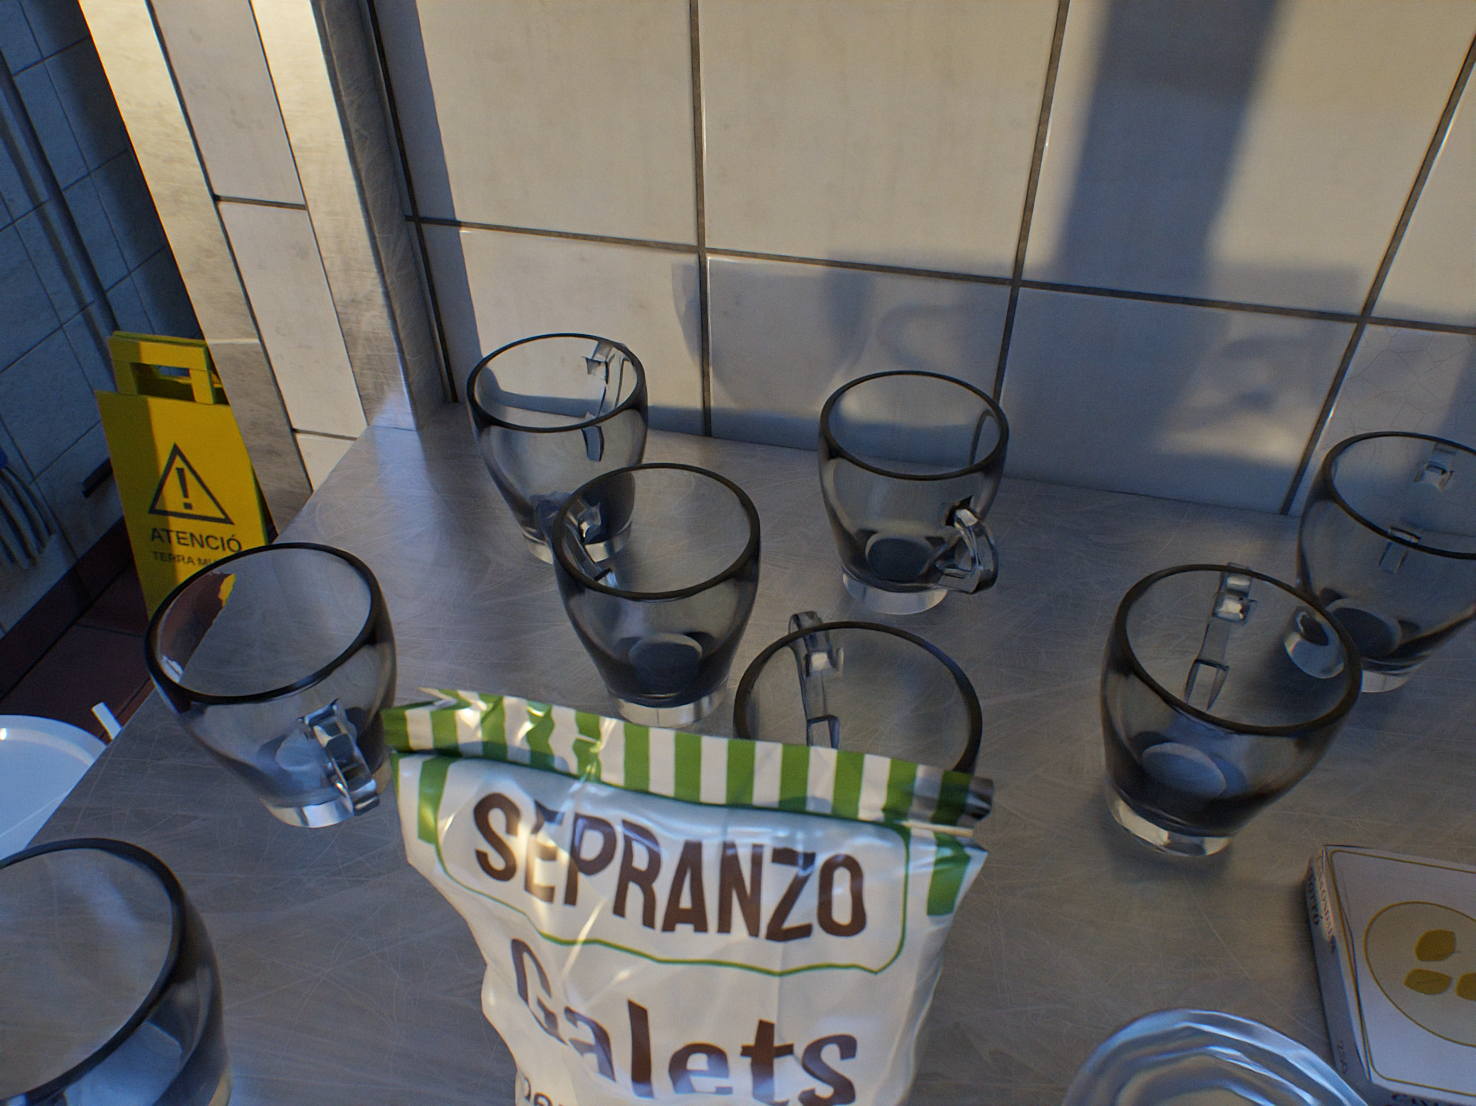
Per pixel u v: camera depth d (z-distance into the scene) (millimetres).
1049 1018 382
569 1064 280
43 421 2081
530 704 235
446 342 637
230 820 443
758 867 227
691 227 554
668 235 560
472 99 536
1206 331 528
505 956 271
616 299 591
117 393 1954
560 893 237
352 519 577
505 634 516
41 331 2046
